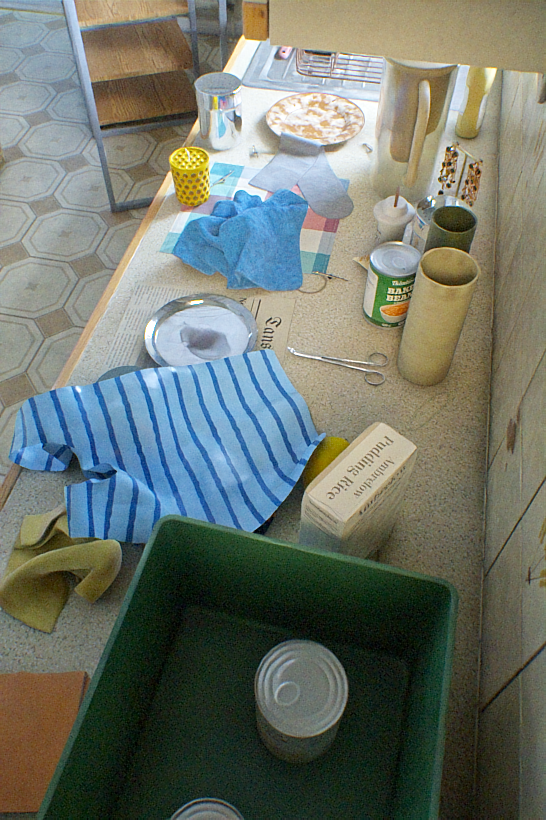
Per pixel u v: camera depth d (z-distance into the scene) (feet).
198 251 3.655
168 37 10.027
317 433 3.064
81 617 2.555
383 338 3.417
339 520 2.108
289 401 3.074
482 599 2.593
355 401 3.175
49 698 2.329
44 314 7.732
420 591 2.012
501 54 1.650
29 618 2.546
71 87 10.805
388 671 2.420
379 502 2.267
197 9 11.447
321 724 1.975
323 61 5.077
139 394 2.913
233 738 2.289
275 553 2.068
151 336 3.373
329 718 1.985
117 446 2.897
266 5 1.694
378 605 2.158
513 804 1.798
